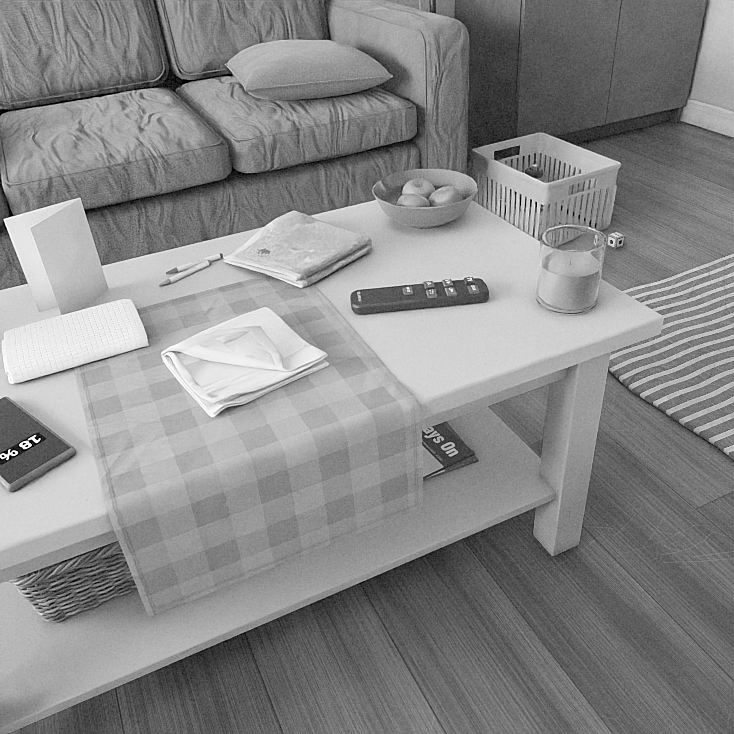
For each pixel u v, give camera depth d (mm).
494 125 2670
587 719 935
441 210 1084
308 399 795
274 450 728
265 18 2135
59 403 818
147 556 716
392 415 770
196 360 846
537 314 915
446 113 1911
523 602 1087
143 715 976
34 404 820
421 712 956
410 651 1031
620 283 1864
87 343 883
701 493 1248
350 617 1084
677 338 1629
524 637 1039
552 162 2277
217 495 715
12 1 1869
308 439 739
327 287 1007
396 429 779
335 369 840
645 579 1108
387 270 1038
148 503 686
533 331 883
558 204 1989
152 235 1752
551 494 1079
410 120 1867
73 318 934
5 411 795
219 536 745
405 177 1210
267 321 899
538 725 933
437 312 934
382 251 1090
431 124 1915
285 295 993
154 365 868
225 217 1811
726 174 2427
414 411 779
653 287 1814
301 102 1862
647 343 1620
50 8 1908
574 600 1085
